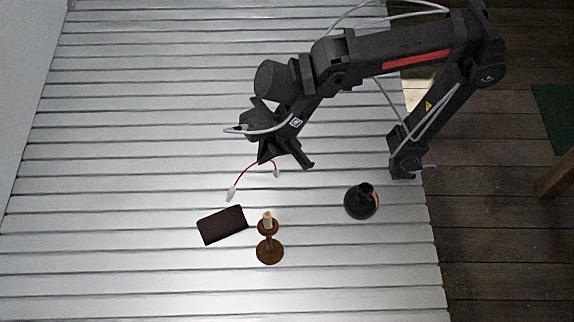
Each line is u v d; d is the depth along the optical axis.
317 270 0.940
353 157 1.079
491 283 1.748
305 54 0.727
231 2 1.351
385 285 0.925
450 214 1.894
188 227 0.988
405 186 1.054
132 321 0.887
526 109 2.174
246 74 1.209
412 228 0.988
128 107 1.151
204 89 1.182
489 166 2.018
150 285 0.922
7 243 0.966
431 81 2.259
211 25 1.301
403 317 0.893
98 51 1.248
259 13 1.327
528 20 2.483
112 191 1.032
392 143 0.959
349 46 0.677
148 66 1.221
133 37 1.275
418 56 0.692
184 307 0.901
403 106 1.172
